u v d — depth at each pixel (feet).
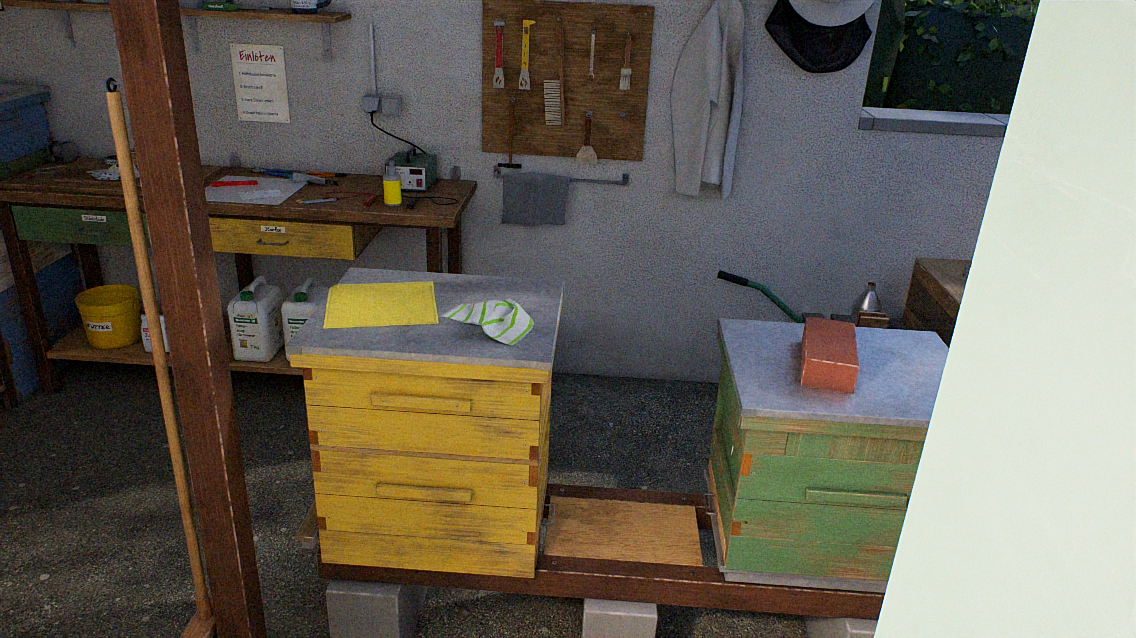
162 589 7.890
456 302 6.540
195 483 5.760
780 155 10.707
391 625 6.809
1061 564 0.890
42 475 9.418
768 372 6.242
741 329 6.927
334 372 5.900
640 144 10.708
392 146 10.956
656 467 10.084
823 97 10.381
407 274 7.032
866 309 10.136
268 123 10.927
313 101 10.774
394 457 6.167
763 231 11.135
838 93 10.351
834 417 5.734
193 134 4.958
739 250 11.264
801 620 7.880
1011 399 1.017
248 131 10.987
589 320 11.821
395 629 6.824
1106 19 0.871
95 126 11.080
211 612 6.422
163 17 4.546
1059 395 0.914
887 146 10.581
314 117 10.859
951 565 1.152
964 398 1.145
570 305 11.743
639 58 10.274
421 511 6.357
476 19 10.242
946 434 1.195
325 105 10.786
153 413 10.704
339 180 10.789
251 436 10.319
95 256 11.738
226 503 5.815
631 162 10.857
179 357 5.353
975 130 10.411
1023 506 0.974
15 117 10.405
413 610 7.390
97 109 10.984
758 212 11.032
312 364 5.807
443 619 7.697
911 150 10.584
